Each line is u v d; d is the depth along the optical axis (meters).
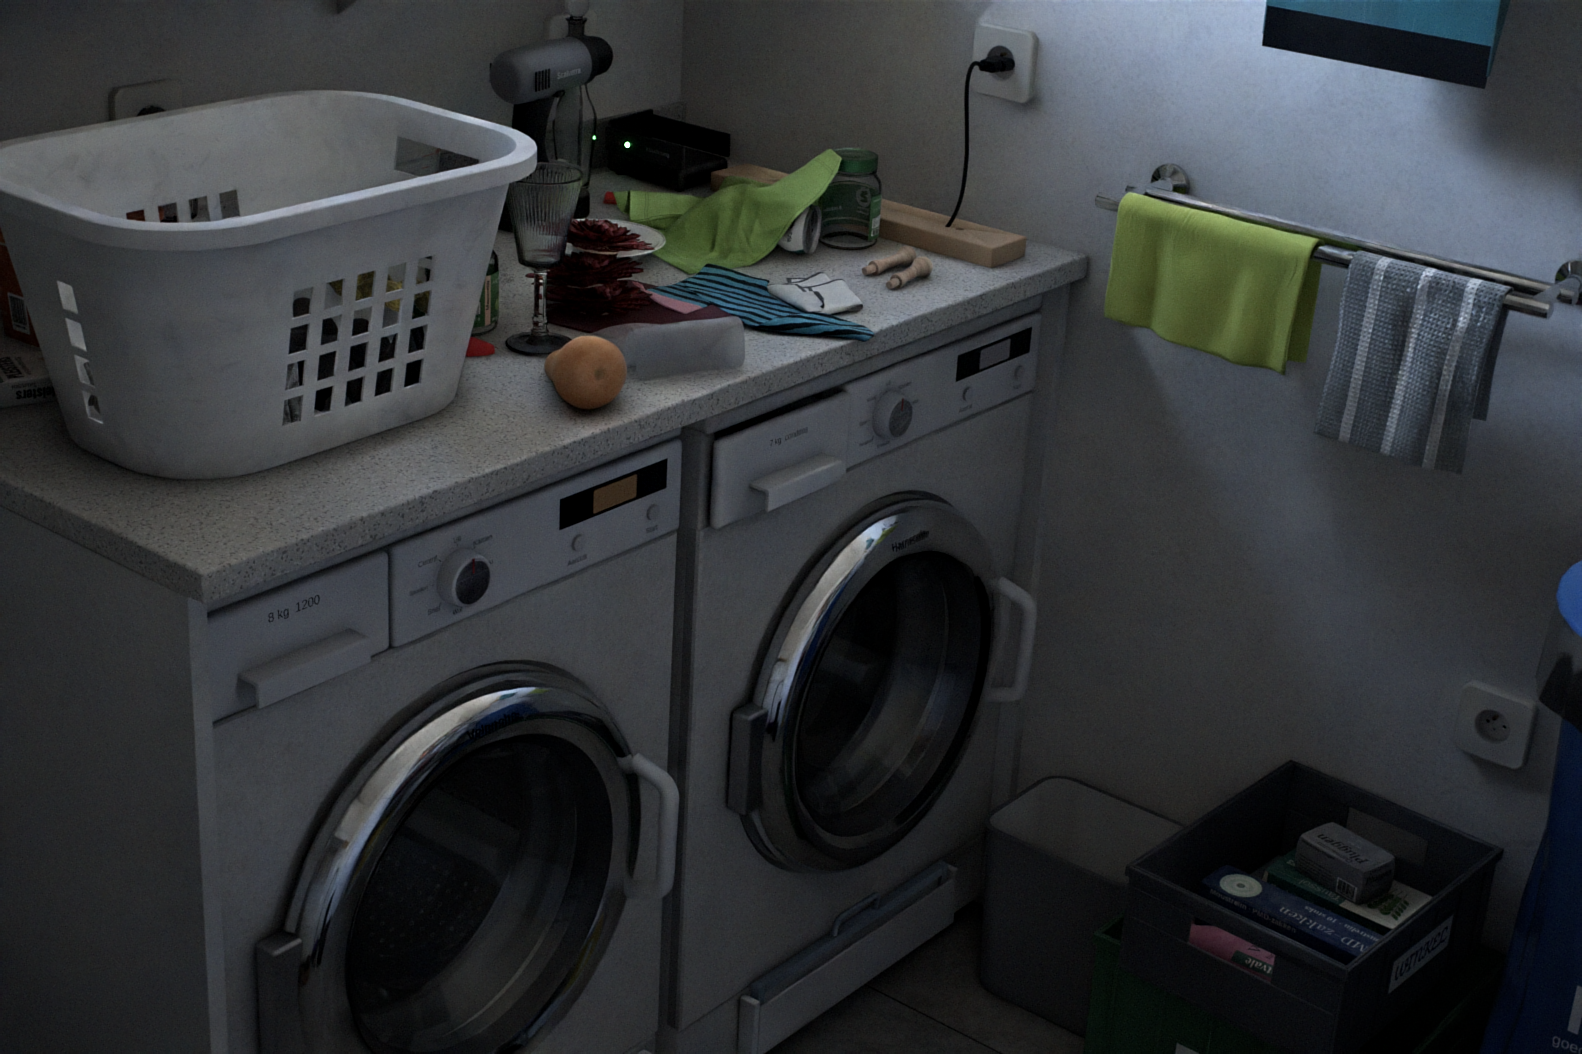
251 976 2.024
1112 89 2.607
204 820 1.871
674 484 2.287
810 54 2.867
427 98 2.677
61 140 2.006
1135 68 2.581
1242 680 2.713
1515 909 2.566
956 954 2.934
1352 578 2.583
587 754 2.243
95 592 1.872
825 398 2.411
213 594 1.782
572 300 2.360
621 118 2.886
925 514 2.573
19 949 2.124
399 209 1.913
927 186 2.808
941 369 2.577
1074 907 2.724
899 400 2.491
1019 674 2.757
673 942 2.524
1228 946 2.445
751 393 2.249
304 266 1.884
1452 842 2.561
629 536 2.255
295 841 2.019
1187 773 2.801
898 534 2.530
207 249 1.784
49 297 1.900
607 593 2.261
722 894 2.544
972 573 2.684
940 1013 2.816
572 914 2.328
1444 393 2.302
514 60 2.554
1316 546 2.601
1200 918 2.408
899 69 2.787
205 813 1.870
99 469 1.942
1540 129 2.308
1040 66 2.659
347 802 2.027
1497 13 2.206
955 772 2.879
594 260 2.349
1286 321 2.391
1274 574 2.646
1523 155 2.326
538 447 2.040
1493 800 2.547
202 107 2.124
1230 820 2.598
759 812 2.509
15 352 2.191
